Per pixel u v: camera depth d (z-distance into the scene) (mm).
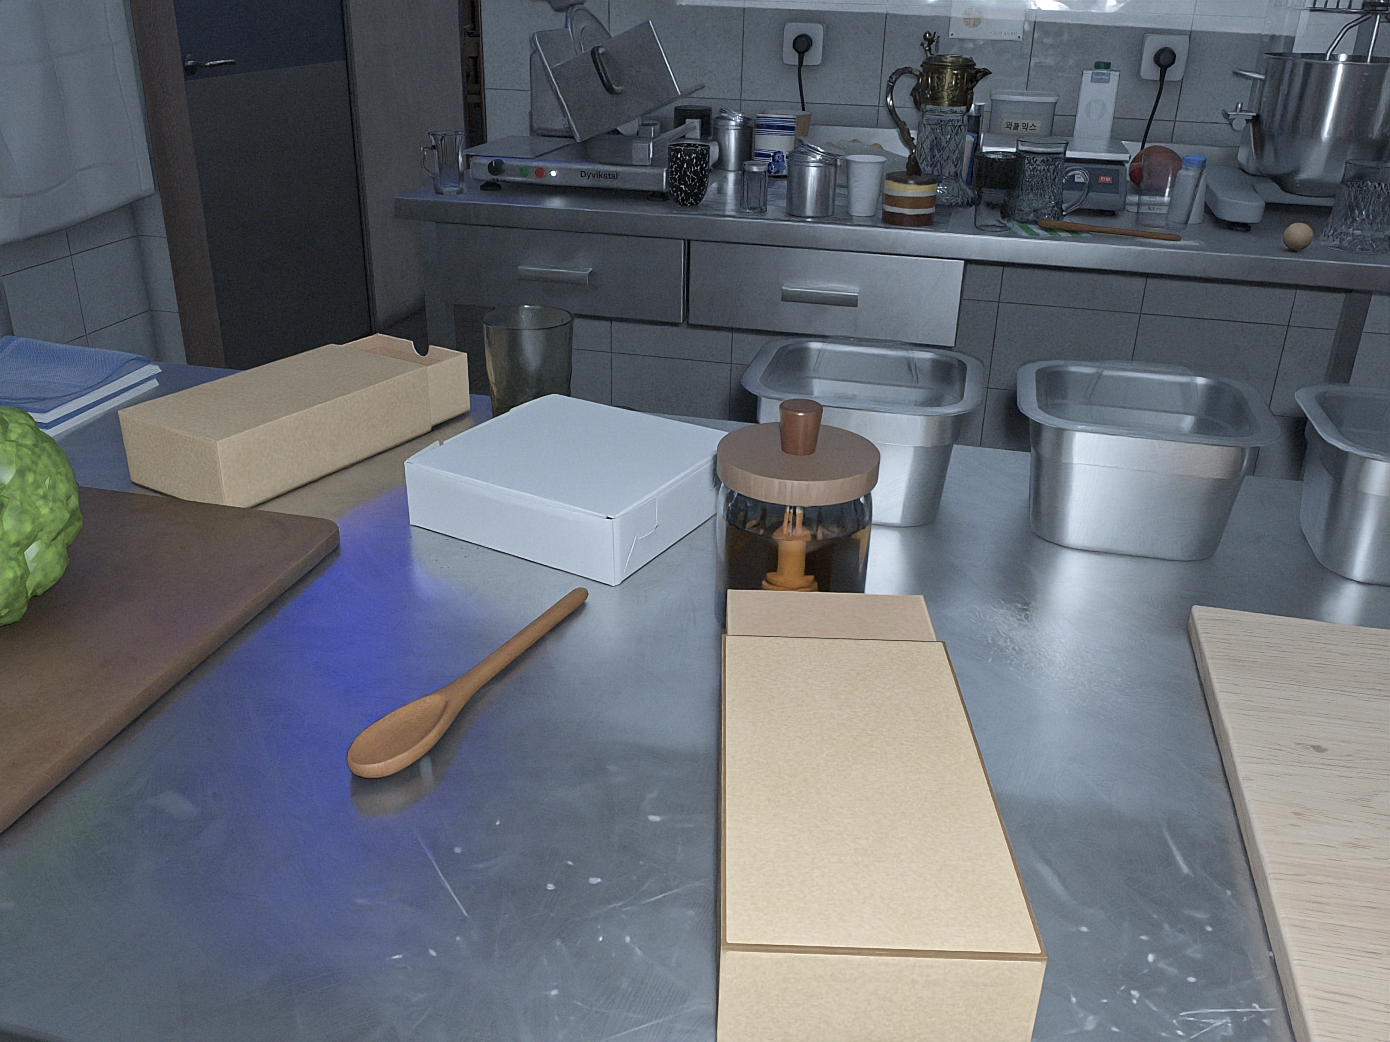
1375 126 1882
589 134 2047
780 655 599
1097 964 495
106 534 815
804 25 2456
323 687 674
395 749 608
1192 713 667
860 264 1959
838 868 458
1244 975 491
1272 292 2476
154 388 1137
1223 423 898
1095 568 829
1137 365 2605
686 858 550
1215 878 544
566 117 2053
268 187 3651
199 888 525
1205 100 2362
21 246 2717
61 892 521
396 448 1008
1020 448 2746
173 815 570
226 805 578
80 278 2912
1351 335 2389
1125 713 665
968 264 2606
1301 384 2536
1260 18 2281
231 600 735
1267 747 607
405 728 626
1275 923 501
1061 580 811
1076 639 739
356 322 4281
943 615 764
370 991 475
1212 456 793
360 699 664
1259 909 526
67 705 628
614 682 685
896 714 554
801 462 690
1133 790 602
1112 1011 472
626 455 868
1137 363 2603
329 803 581
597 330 2884
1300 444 2587
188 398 933
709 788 598
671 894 529
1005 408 2716
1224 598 792
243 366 3639
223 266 3480
